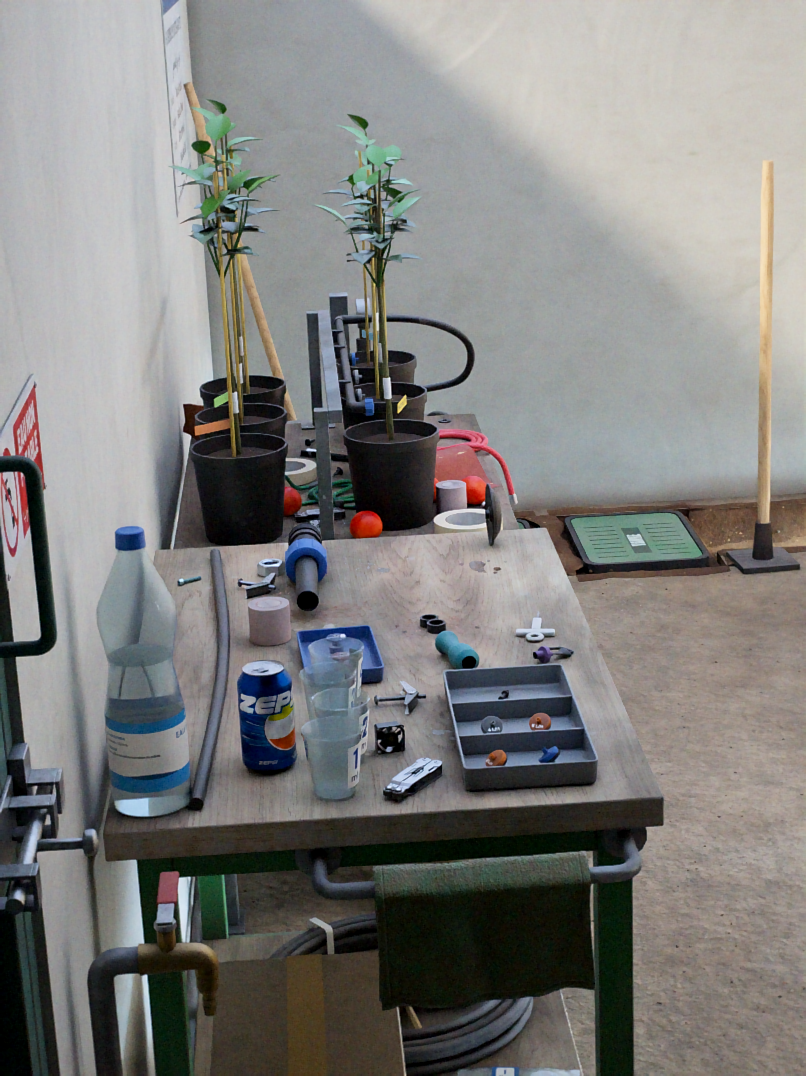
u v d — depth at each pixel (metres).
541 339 5.978
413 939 2.140
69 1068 1.943
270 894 3.810
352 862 2.226
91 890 2.204
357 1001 2.618
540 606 2.795
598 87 5.766
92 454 2.474
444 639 2.613
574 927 2.146
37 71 2.144
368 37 5.686
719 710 4.570
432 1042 2.842
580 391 6.032
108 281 2.815
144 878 2.217
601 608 5.254
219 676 2.548
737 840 3.944
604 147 5.818
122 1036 2.433
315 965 2.711
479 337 5.965
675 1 5.706
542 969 2.157
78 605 2.236
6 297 1.820
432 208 5.842
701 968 3.483
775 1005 3.358
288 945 3.121
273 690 2.257
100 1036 1.989
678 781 4.216
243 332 3.921
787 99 5.807
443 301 5.926
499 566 2.969
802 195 5.894
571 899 2.135
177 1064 2.290
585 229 5.886
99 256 2.707
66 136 2.388
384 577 2.943
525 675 2.502
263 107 5.727
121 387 2.922
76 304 2.392
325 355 3.813
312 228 5.839
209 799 2.234
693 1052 3.232
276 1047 2.521
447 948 2.135
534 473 6.101
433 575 2.942
